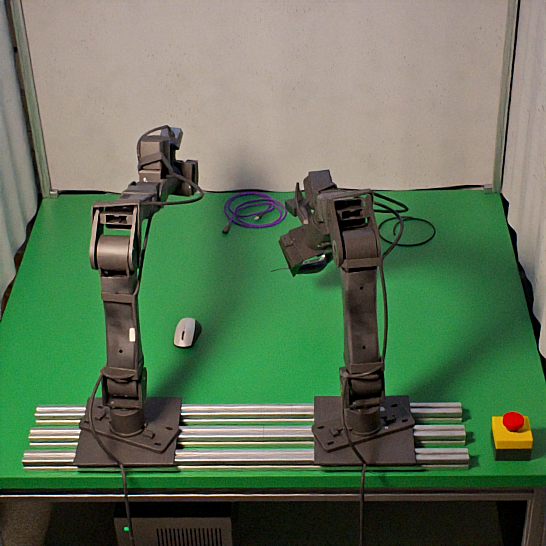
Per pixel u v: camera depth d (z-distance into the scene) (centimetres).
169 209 304.2
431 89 292.8
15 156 288.9
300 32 284.8
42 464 227.8
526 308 266.6
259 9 281.5
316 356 255.0
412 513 308.7
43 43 288.8
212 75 291.5
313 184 245.4
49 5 282.8
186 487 228.9
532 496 229.7
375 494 230.4
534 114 260.3
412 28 283.2
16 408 244.1
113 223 215.7
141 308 270.5
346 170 307.1
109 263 213.4
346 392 223.7
